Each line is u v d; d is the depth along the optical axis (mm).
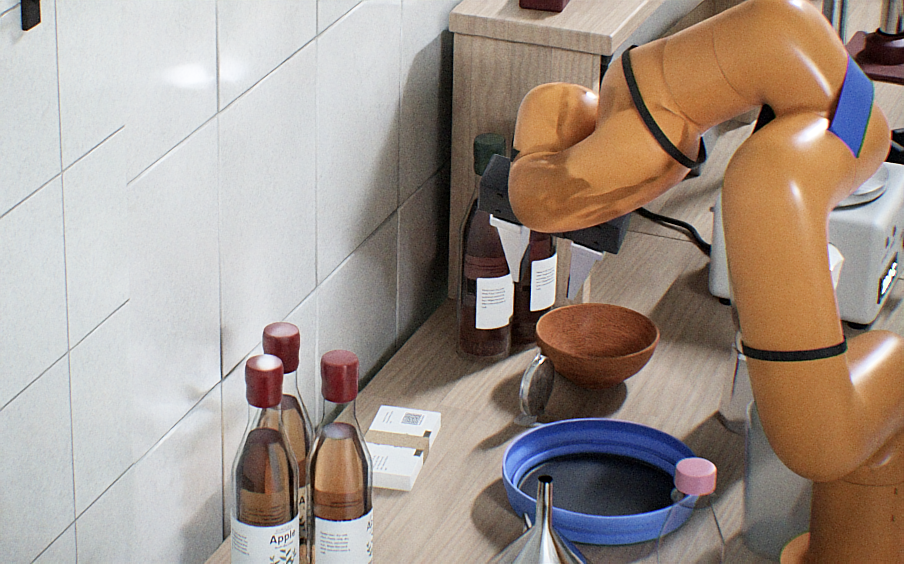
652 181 2083
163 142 2146
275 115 2349
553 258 2664
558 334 2646
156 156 2138
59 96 1961
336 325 2569
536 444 2463
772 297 1964
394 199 2662
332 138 2481
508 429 2528
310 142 2434
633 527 2320
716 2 3416
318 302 2516
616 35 2608
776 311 1966
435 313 2756
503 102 2680
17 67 1896
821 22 2032
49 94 1947
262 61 2302
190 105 2182
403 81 2630
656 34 3310
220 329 2318
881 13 3409
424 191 2740
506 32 2639
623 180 2086
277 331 2201
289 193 2408
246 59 2270
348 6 2464
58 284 2009
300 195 2432
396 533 2353
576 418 2549
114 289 2099
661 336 2709
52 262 1994
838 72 2018
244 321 2359
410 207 2708
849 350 2065
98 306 2078
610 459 2470
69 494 2084
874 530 2106
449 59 2743
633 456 2467
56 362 2027
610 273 2846
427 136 2720
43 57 1929
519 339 2702
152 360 2194
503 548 2280
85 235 2037
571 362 2558
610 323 2655
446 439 2510
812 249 1947
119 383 2135
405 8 2602
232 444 2380
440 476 2446
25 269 1956
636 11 2663
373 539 2344
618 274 2843
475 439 2510
